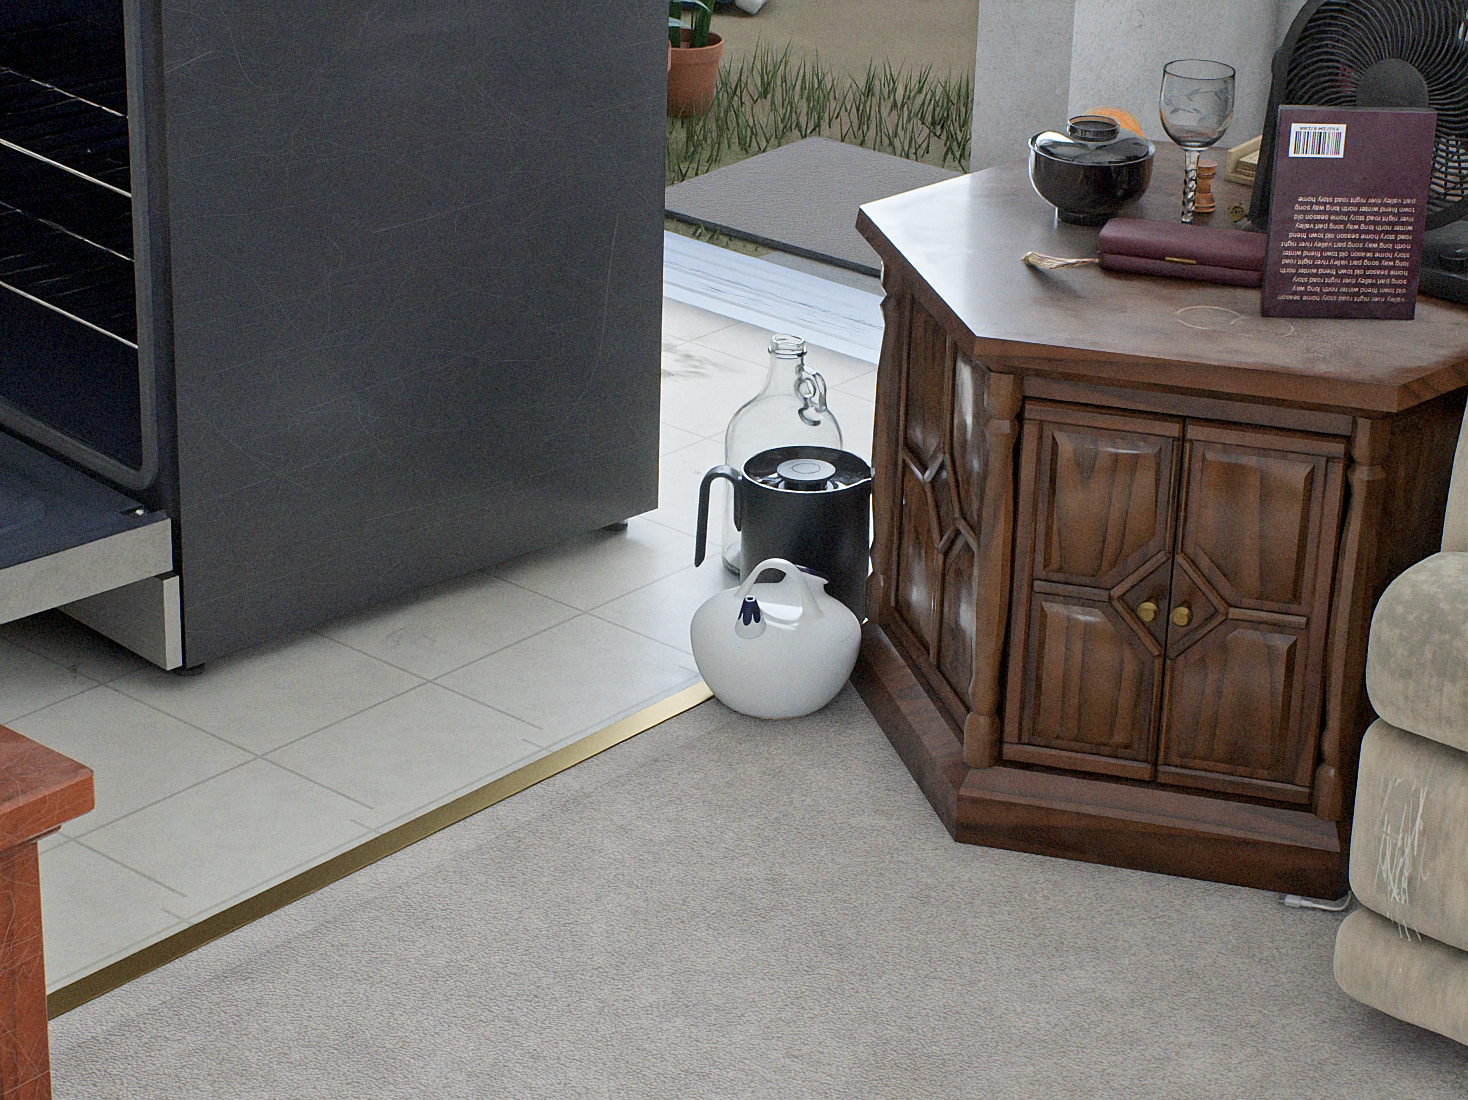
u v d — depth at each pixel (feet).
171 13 10.741
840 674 11.502
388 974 10.037
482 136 11.761
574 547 12.792
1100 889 10.602
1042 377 10.229
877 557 11.601
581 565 12.649
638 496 12.822
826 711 11.639
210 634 11.619
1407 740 9.476
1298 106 10.134
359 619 12.184
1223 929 10.405
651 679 11.820
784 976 10.088
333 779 11.105
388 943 10.194
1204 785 10.630
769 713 11.517
